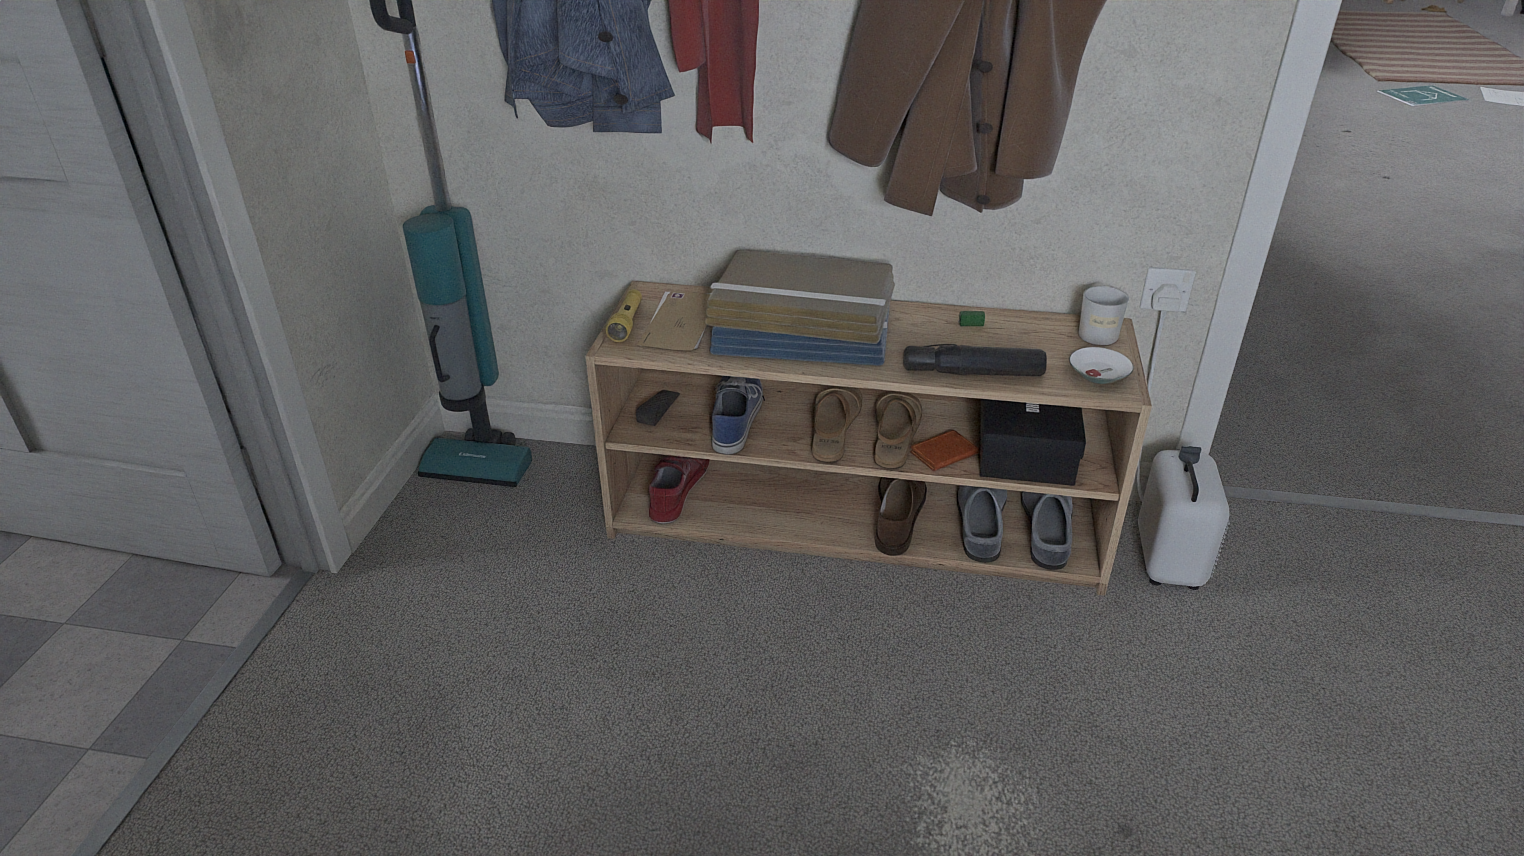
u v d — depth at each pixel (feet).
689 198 6.758
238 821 5.325
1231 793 5.404
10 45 5.009
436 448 7.727
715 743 5.696
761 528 6.947
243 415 6.215
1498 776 5.473
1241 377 8.717
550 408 7.907
